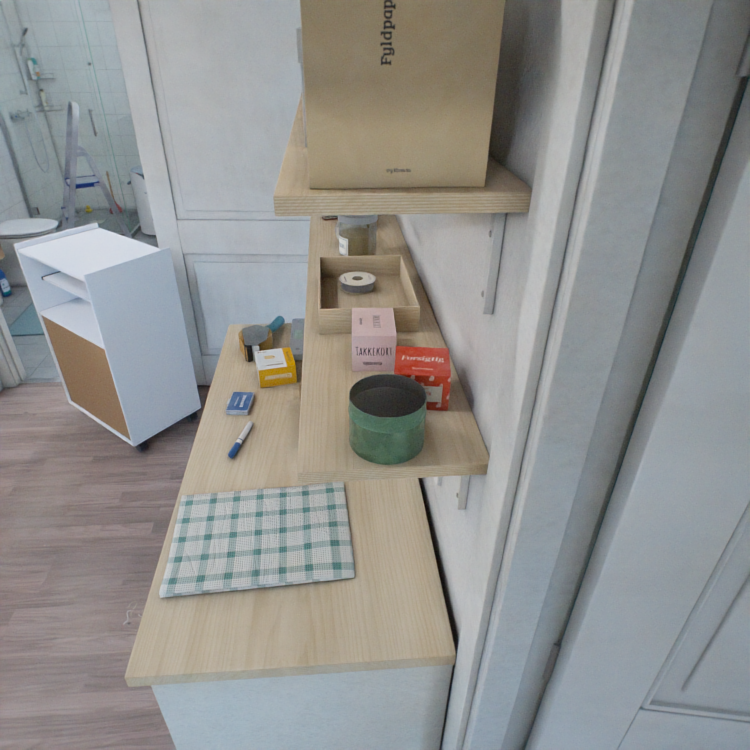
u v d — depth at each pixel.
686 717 0.758
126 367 2.449
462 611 0.914
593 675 0.733
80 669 1.783
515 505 0.623
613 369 0.522
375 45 0.463
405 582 1.021
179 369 2.695
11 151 4.857
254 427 1.410
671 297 0.498
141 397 2.568
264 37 2.243
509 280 0.615
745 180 0.391
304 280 2.818
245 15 2.202
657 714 0.763
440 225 0.979
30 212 5.151
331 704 0.977
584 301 0.466
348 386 0.851
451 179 0.528
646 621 0.660
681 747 0.801
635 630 0.672
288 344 1.774
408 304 1.093
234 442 1.359
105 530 2.276
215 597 0.992
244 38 2.246
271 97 2.363
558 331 0.488
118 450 2.703
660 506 0.562
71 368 2.714
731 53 0.382
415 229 1.259
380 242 1.411
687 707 0.755
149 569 2.115
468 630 0.814
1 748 1.583
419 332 1.001
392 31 0.459
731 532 0.568
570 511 0.624
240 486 1.230
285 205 0.510
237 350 1.740
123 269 2.282
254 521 1.136
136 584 2.058
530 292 0.514
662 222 0.446
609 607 0.655
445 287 0.957
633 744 0.813
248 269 2.789
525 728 0.901
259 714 0.977
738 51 0.382
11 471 2.571
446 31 0.461
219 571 1.026
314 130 0.495
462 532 0.894
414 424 0.680
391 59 0.470
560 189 0.439
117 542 2.224
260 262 2.774
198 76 2.323
